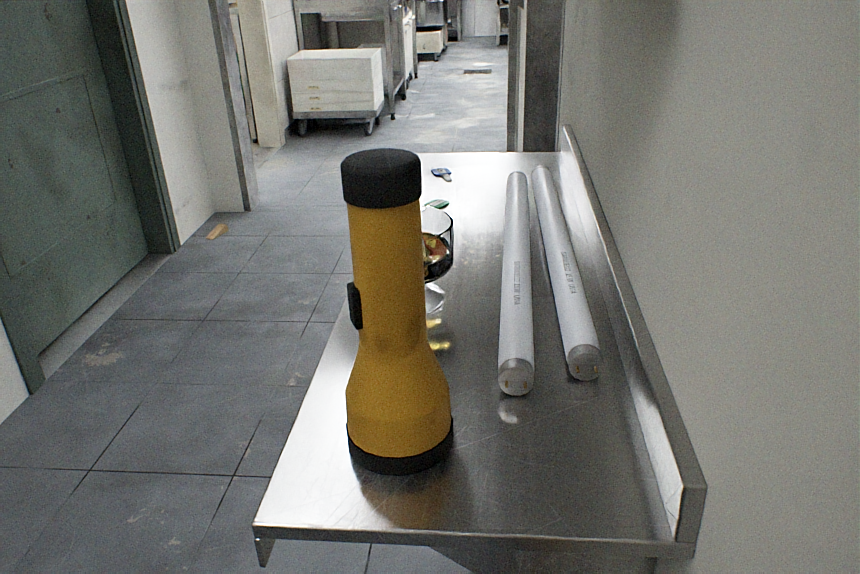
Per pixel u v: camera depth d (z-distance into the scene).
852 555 0.201
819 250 0.223
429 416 0.395
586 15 0.807
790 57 0.246
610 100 0.632
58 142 2.500
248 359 2.334
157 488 1.795
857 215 0.200
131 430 2.015
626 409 0.453
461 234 0.728
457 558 0.456
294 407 2.083
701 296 0.349
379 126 5.144
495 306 0.585
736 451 0.297
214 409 2.090
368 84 4.727
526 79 2.491
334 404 0.470
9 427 2.051
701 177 0.351
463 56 7.927
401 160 0.342
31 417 2.091
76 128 2.607
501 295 0.574
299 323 2.539
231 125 3.402
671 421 0.378
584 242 0.696
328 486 0.400
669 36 0.419
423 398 0.391
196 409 2.094
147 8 2.915
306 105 4.840
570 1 0.985
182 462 1.881
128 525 1.683
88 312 2.675
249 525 1.668
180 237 3.241
